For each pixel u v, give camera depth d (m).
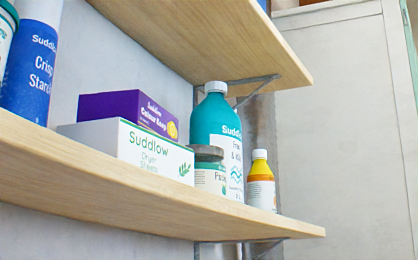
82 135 0.554
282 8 2.185
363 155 1.401
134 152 0.559
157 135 0.615
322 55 1.571
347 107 1.477
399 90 1.462
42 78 0.513
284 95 1.537
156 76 1.032
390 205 1.319
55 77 0.711
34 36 0.521
